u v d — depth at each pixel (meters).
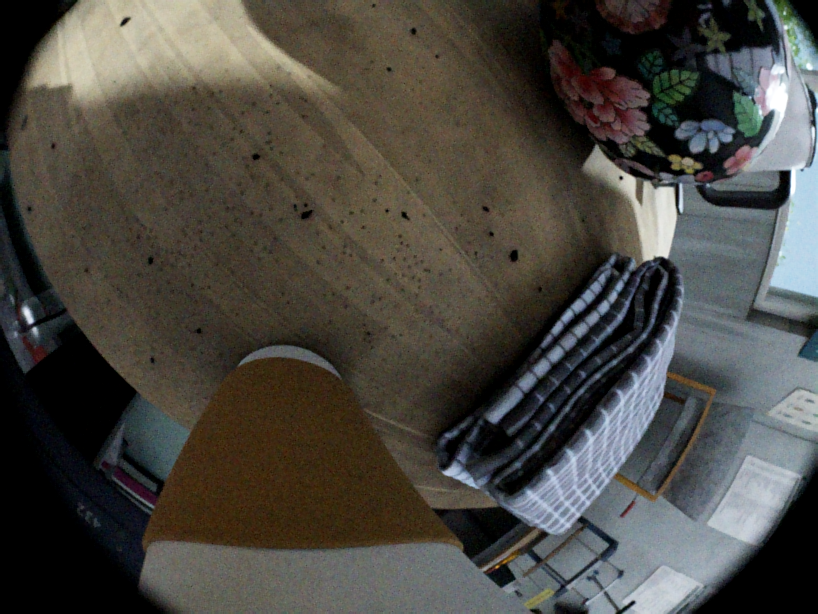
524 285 0.123
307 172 0.074
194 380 0.061
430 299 0.100
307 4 0.059
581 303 0.132
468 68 0.093
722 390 0.525
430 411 0.109
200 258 0.061
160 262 0.054
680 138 0.052
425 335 0.101
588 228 0.146
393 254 0.091
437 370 0.107
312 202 0.076
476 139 0.099
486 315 0.114
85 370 0.110
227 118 0.058
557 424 0.083
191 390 0.060
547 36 0.075
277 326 0.075
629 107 0.060
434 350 0.104
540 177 0.119
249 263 0.069
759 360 0.292
